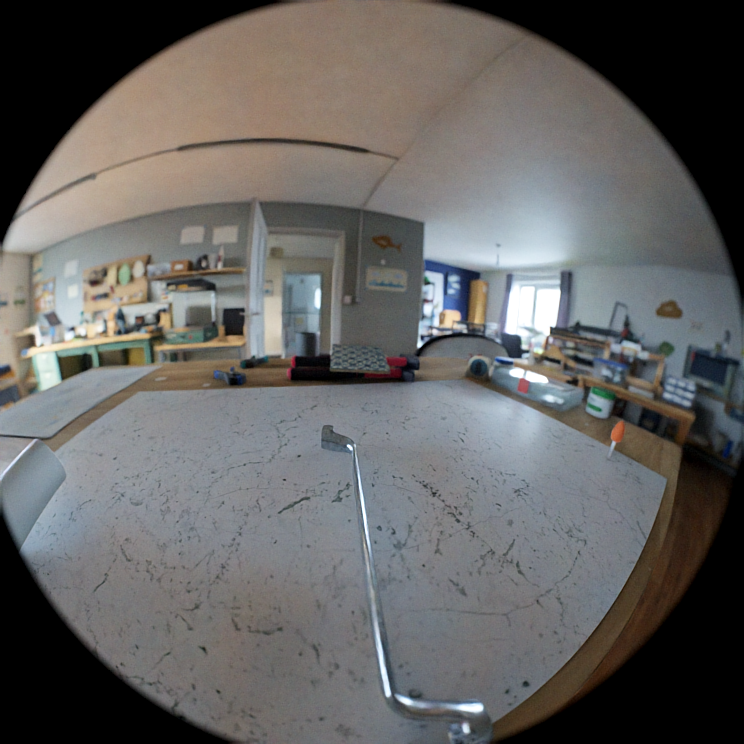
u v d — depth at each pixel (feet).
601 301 7.984
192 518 0.461
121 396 1.134
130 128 1.453
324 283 17.524
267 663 0.184
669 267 3.923
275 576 0.367
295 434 0.980
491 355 7.628
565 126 1.745
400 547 0.471
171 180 3.978
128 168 2.589
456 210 7.131
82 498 0.343
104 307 5.679
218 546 0.405
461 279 16.443
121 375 1.583
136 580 0.235
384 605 0.325
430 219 8.394
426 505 0.611
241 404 1.242
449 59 1.257
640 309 5.917
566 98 1.116
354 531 0.517
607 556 0.300
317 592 0.346
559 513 0.502
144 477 0.544
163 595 0.237
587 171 2.617
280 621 0.271
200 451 0.760
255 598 0.306
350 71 1.734
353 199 7.127
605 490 0.537
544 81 1.016
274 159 4.346
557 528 0.451
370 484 0.702
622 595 0.180
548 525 0.470
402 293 9.525
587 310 8.906
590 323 8.841
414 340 10.310
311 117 2.918
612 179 2.339
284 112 2.654
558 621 0.207
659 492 0.408
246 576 0.351
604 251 6.104
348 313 9.126
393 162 4.676
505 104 1.890
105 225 4.652
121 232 5.125
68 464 0.426
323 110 2.732
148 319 5.582
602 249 6.031
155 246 5.956
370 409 1.299
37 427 0.494
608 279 7.317
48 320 3.810
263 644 0.218
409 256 9.129
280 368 2.122
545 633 0.195
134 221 5.222
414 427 1.105
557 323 10.756
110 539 0.288
